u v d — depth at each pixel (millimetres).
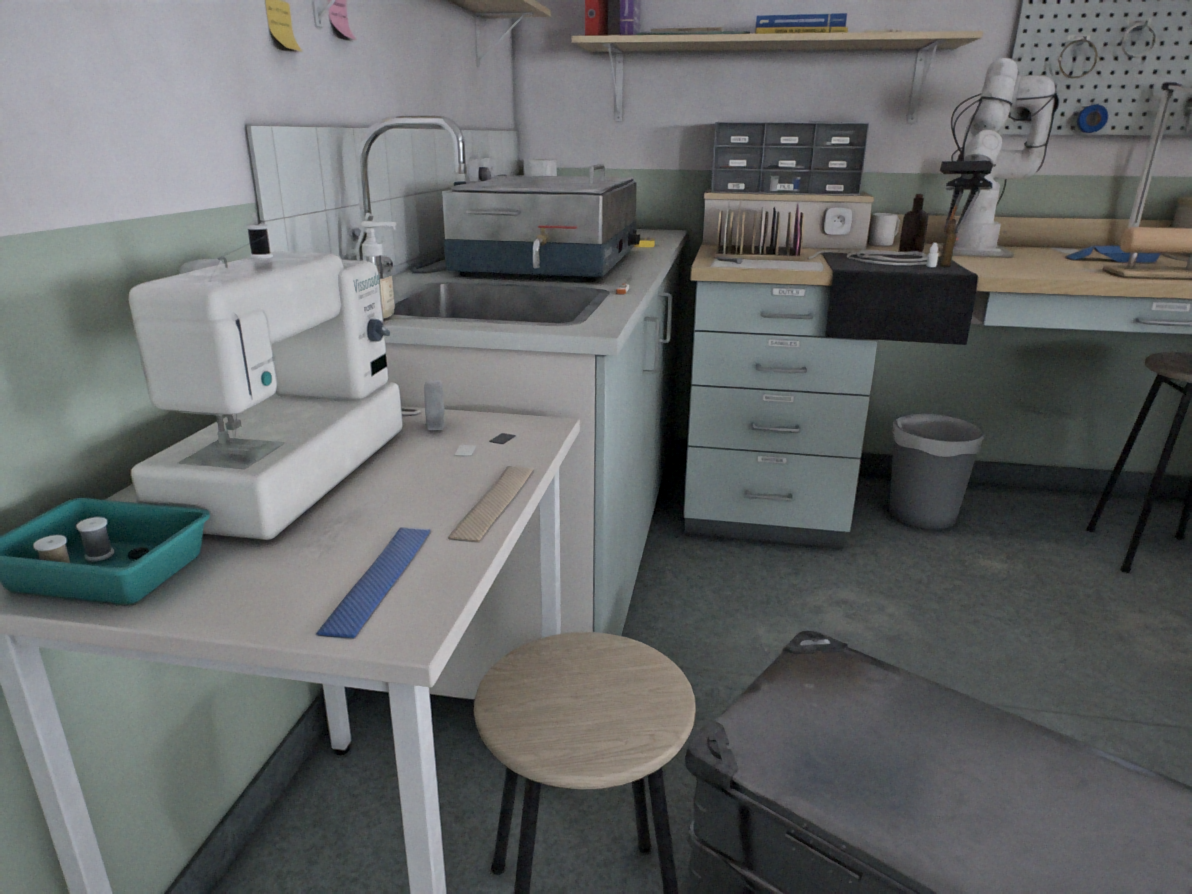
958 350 2772
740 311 2185
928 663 1931
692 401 2305
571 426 1289
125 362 1073
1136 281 1978
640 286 1751
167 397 870
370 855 1406
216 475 884
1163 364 2236
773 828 1111
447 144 2123
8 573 795
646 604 2160
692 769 1160
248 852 1410
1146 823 1054
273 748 1514
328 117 1540
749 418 2293
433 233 2073
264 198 1335
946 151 2554
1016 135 2503
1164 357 2308
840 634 2039
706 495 2407
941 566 2366
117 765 1115
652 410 2207
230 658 745
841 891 1064
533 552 1499
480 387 1393
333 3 1527
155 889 1214
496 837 1342
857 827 1042
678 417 3047
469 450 1183
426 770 802
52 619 771
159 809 1209
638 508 2033
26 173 907
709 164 2694
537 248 1657
